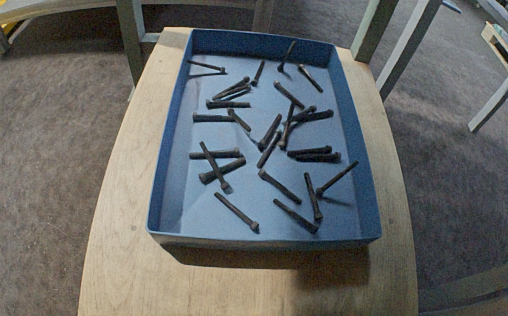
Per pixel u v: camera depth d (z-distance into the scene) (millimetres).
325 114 480
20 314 365
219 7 1033
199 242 315
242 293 319
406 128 783
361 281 338
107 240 332
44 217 509
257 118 468
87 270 303
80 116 674
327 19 1082
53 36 879
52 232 495
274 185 398
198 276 325
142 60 637
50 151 603
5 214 485
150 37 604
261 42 532
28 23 950
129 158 404
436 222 612
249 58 552
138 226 350
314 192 396
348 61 598
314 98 510
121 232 342
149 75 504
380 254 361
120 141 419
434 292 382
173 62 529
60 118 663
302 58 564
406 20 1274
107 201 362
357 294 327
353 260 355
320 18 1077
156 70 513
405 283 336
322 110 496
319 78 544
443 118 845
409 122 800
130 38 575
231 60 543
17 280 408
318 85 520
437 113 853
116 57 815
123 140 420
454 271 533
